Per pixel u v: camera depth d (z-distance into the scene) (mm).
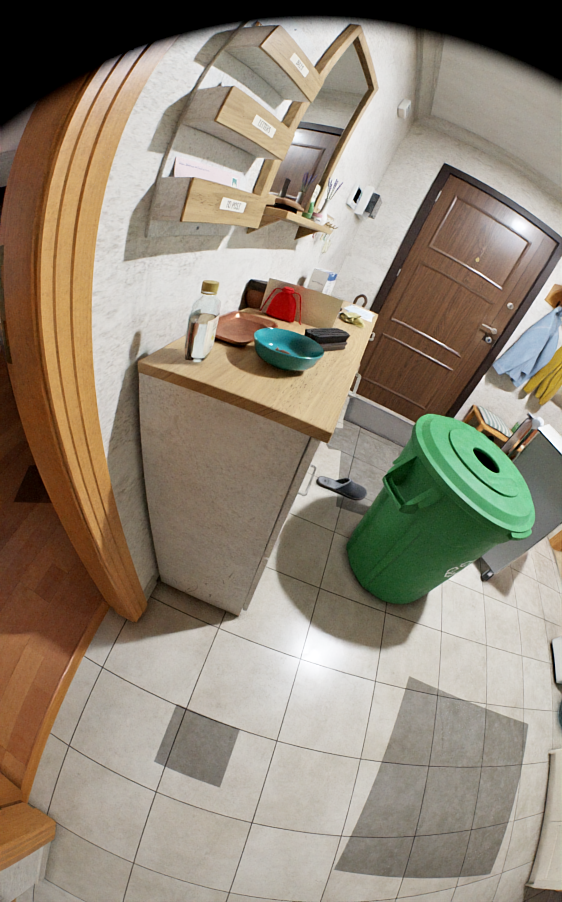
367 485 1872
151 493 712
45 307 203
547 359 1725
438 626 1422
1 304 189
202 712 885
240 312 677
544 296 1478
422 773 945
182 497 692
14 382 289
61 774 539
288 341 593
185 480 646
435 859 677
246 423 504
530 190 876
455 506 890
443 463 899
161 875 438
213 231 407
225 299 651
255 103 133
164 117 102
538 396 1974
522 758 1062
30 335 217
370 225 1504
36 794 435
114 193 171
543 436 1227
